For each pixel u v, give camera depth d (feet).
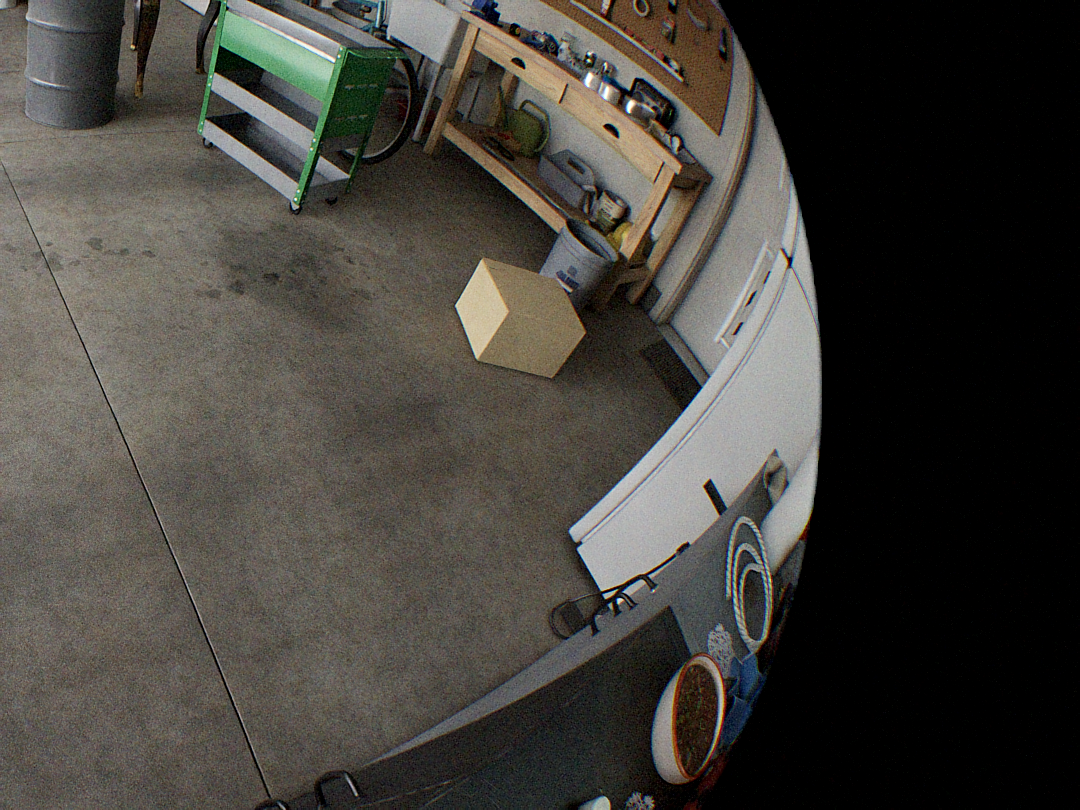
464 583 4.628
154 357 6.280
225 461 5.461
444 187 9.390
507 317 5.931
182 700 4.071
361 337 6.636
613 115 5.995
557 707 1.331
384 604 4.535
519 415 5.941
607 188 7.896
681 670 1.118
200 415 5.802
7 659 4.252
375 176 9.337
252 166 8.499
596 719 1.234
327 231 8.048
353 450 5.575
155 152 9.225
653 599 1.956
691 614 1.394
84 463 5.406
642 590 2.867
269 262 7.463
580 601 4.414
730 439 2.849
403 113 11.081
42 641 4.352
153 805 3.581
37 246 7.441
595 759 1.149
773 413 2.301
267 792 3.628
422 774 1.707
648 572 3.454
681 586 1.544
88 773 3.728
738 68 3.625
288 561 4.810
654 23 5.455
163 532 5.001
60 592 4.613
